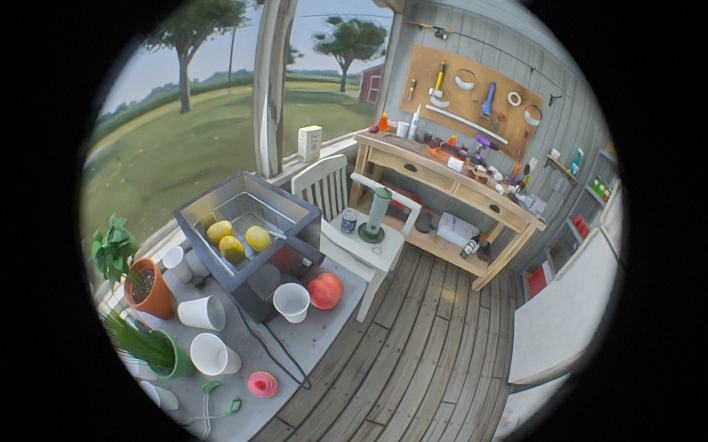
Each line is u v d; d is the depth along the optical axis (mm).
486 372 749
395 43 1115
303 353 339
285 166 881
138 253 316
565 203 919
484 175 1021
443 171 1009
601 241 307
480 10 483
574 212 862
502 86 861
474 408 530
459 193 1072
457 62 954
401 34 1023
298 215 453
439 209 1767
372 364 867
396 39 1086
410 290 1320
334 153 1110
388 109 1504
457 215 1690
